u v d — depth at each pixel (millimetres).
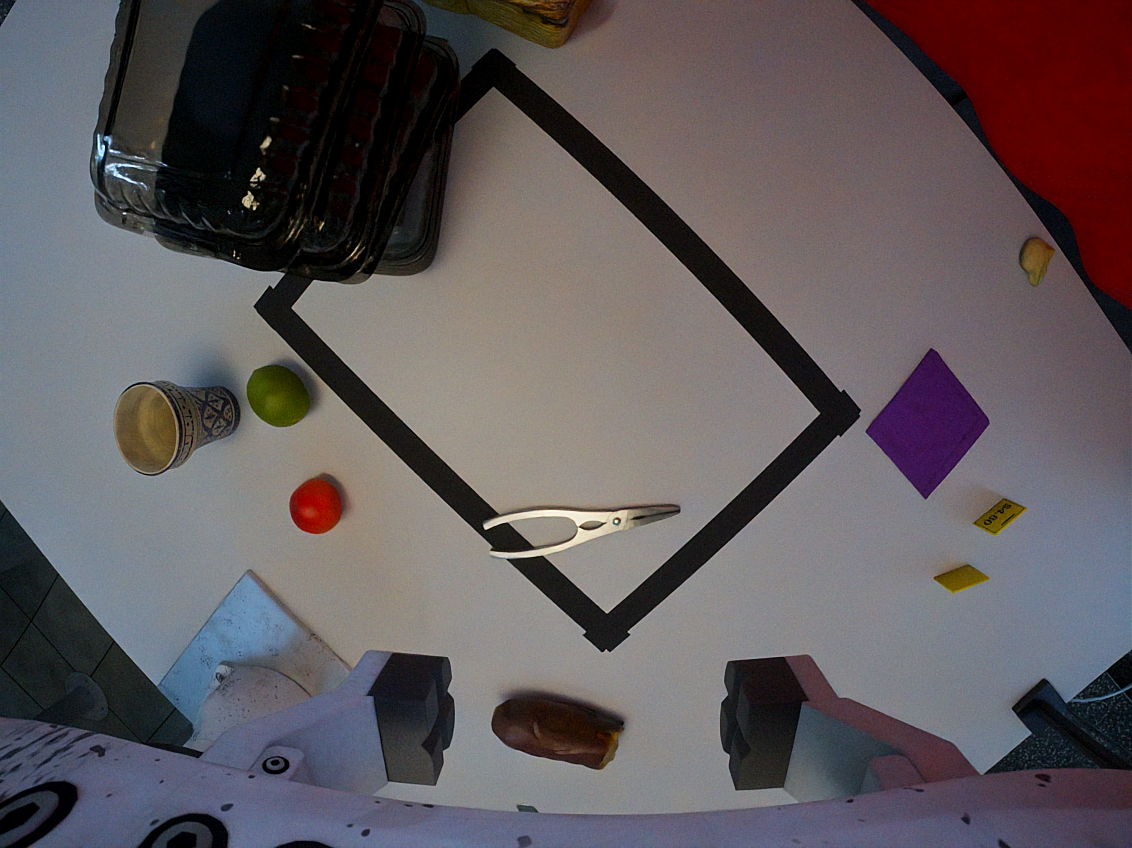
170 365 615
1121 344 543
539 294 581
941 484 582
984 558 590
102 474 642
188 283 600
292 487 625
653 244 567
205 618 659
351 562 633
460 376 597
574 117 554
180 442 487
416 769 86
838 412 578
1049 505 576
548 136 558
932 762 60
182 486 635
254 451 622
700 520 603
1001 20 416
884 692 620
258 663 650
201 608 657
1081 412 558
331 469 619
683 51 536
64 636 1585
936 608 602
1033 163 489
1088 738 530
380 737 86
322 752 76
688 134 549
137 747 53
